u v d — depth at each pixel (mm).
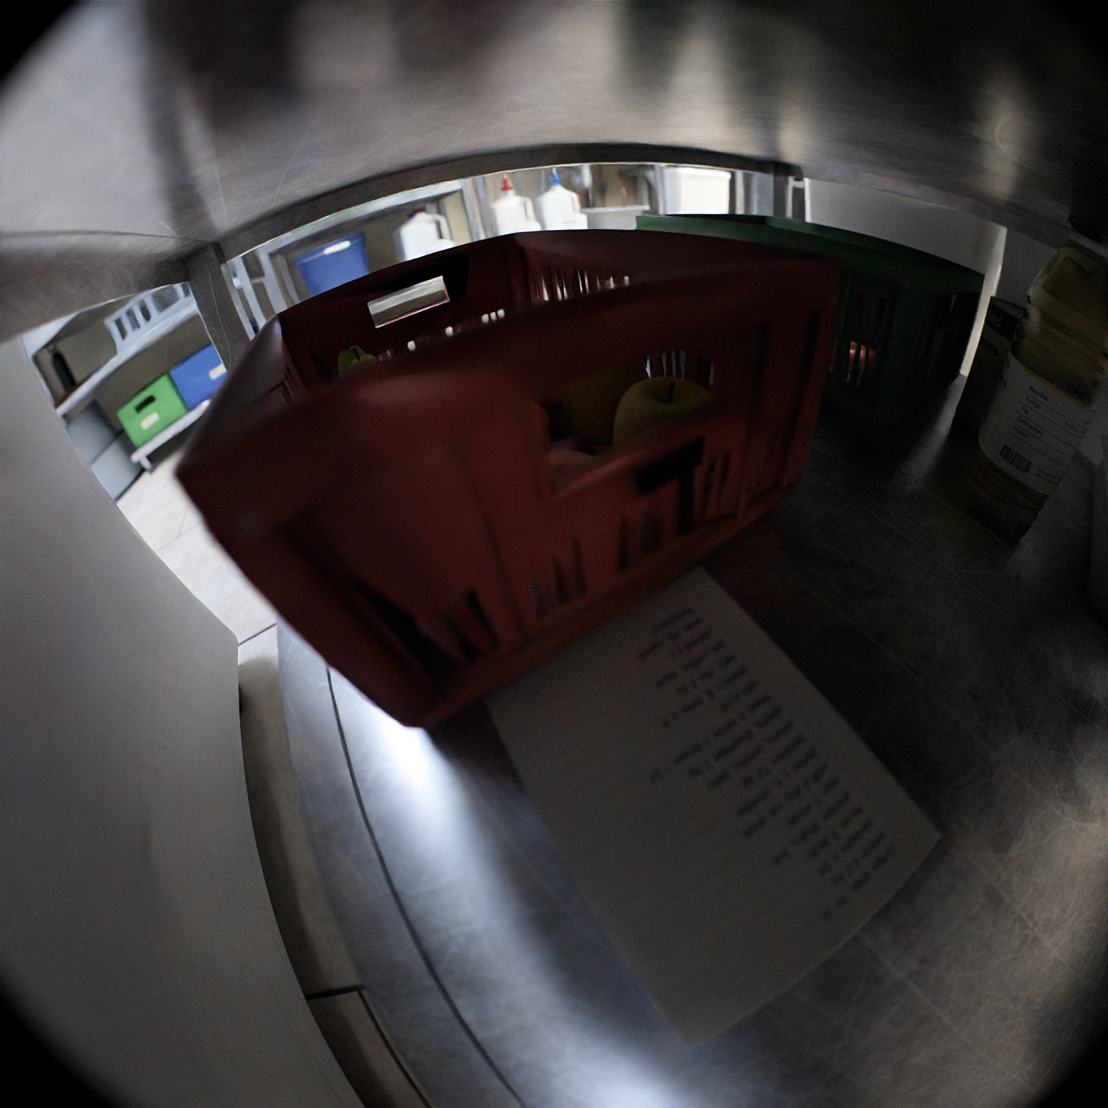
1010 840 91
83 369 885
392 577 131
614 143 363
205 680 307
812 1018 72
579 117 219
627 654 213
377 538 120
